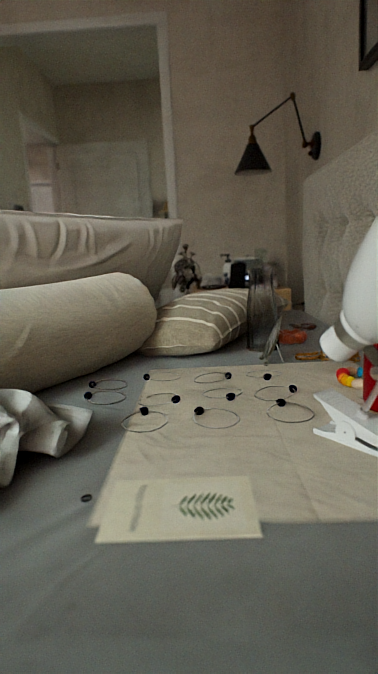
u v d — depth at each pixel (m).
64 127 5.266
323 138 1.880
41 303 0.801
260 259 2.807
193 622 0.310
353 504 0.425
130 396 0.789
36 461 0.555
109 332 0.910
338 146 1.690
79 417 0.601
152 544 0.383
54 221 0.958
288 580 0.334
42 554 0.378
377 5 1.231
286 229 2.759
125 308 0.958
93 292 0.918
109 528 0.407
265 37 2.579
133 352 1.105
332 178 1.371
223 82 2.628
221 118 2.664
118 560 0.365
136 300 0.996
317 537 0.380
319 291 1.643
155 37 4.171
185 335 1.010
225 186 2.734
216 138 2.685
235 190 2.736
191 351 1.015
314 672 0.292
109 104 5.207
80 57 4.500
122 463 0.535
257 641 0.299
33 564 0.366
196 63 2.613
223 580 0.337
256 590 0.327
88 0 2.568
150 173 5.334
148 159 5.306
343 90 1.604
